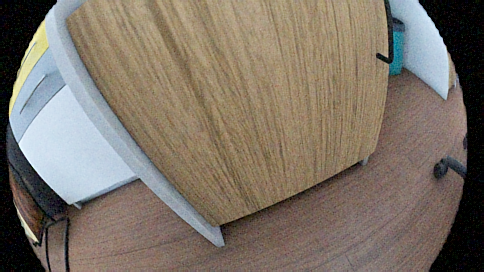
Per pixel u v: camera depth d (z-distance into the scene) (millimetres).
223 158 306
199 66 211
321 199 471
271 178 370
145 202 623
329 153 375
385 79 295
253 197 393
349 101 304
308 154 357
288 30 208
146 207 607
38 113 384
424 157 421
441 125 450
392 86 670
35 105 359
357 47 241
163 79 209
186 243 486
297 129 310
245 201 394
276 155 334
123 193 681
